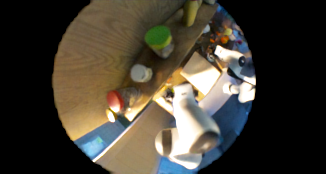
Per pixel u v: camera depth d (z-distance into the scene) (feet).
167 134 0.477
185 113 0.404
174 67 0.718
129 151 1.072
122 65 0.756
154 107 4.071
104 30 0.298
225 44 1.323
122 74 0.880
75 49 0.198
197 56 1.679
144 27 0.566
